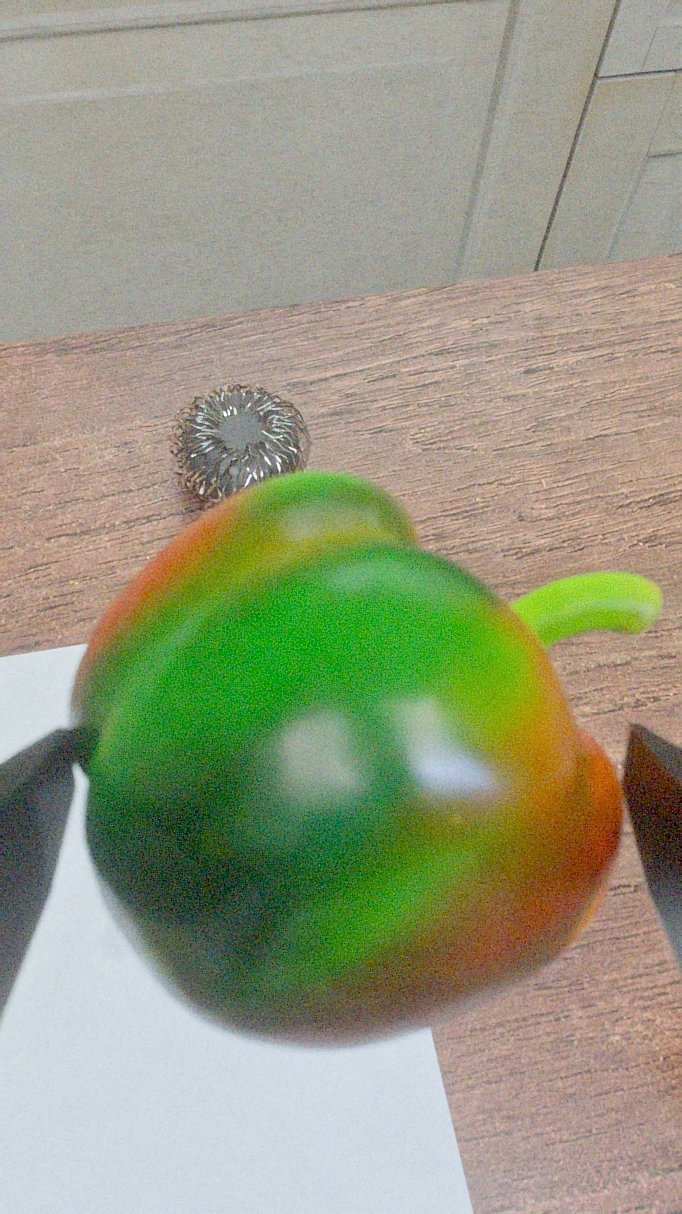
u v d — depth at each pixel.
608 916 0.386
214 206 0.707
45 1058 0.346
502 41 0.659
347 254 0.784
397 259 0.804
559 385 0.528
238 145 0.668
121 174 0.663
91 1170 0.330
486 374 0.528
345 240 0.771
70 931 0.368
